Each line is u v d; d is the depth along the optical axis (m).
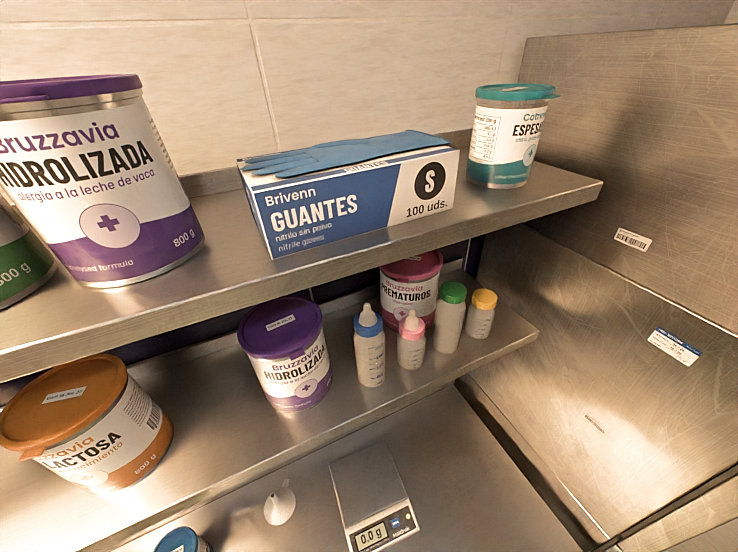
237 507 0.877
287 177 0.299
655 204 0.446
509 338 0.638
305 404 0.514
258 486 0.917
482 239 0.839
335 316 0.713
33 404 0.379
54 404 0.378
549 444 0.805
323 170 0.312
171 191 0.295
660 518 0.586
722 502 0.482
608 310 0.556
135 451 0.427
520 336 0.641
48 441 0.341
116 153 0.244
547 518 0.826
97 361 0.430
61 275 0.310
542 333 0.716
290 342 0.443
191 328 0.601
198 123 0.430
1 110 0.199
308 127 0.495
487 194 0.431
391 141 0.374
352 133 0.530
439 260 0.592
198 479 0.449
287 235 0.309
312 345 0.461
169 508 0.425
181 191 0.313
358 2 0.434
